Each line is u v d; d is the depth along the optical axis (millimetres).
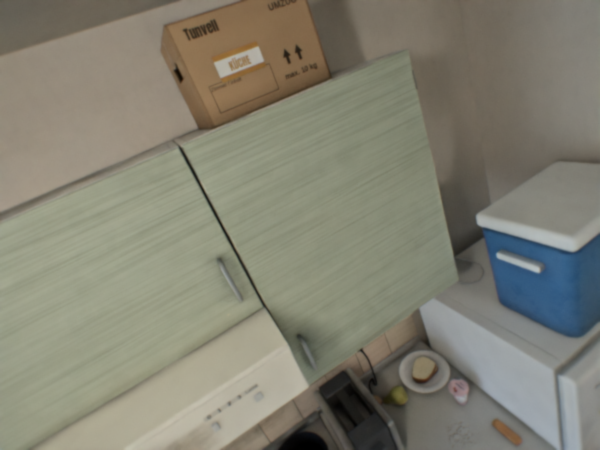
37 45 758
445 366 1330
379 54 1103
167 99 887
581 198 859
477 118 1343
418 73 1181
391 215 846
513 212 911
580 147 1060
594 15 878
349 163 762
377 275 875
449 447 1093
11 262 550
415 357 1418
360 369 1404
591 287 838
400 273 906
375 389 1369
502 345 982
